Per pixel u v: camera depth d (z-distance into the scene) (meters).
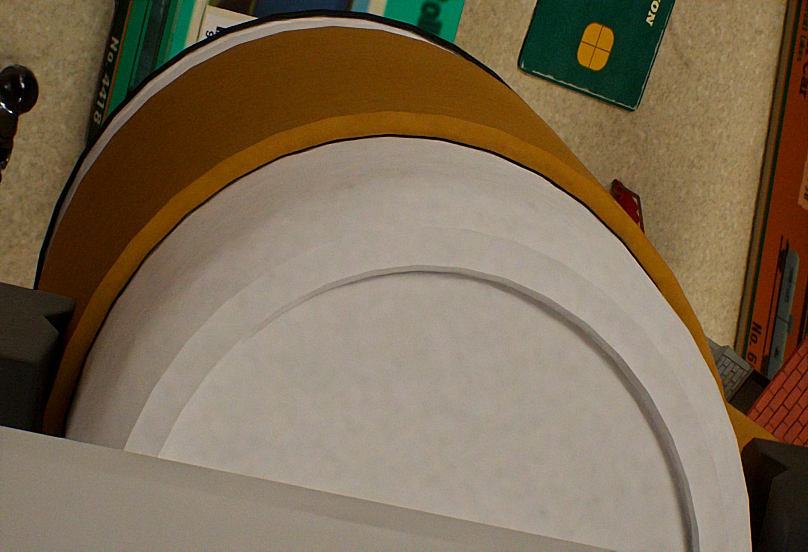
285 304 0.102
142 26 0.469
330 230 0.103
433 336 0.104
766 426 0.508
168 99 0.162
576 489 0.106
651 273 0.122
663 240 0.618
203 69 0.166
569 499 0.106
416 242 0.103
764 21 0.611
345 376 0.103
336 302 0.103
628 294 0.105
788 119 0.616
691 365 0.107
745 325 0.645
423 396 0.104
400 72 0.140
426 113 0.119
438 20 0.494
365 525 0.075
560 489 0.106
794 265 0.619
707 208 0.624
